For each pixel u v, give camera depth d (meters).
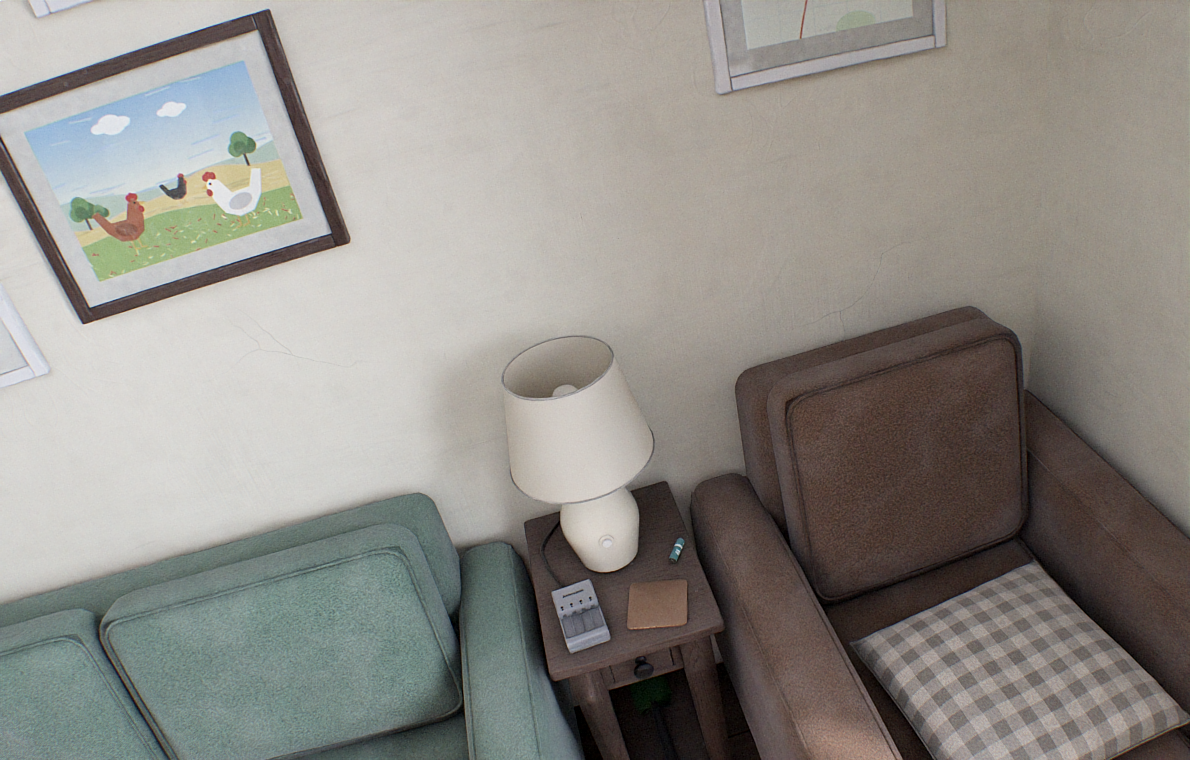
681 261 1.416
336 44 1.120
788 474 1.384
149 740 1.337
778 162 1.363
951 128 1.399
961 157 1.432
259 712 1.325
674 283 1.434
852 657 1.404
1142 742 1.101
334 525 1.426
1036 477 1.483
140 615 1.259
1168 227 1.200
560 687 1.555
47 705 1.242
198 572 1.380
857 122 1.357
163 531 1.452
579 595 1.368
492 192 1.283
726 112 1.301
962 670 1.203
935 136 1.400
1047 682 1.159
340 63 1.134
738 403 1.502
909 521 1.422
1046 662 1.184
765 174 1.369
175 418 1.347
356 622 1.300
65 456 1.332
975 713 1.147
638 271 1.408
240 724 1.326
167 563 1.416
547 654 1.313
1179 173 1.144
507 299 1.380
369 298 1.324
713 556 1.472
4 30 0.998
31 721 1.238
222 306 1.271
